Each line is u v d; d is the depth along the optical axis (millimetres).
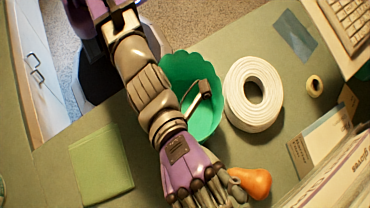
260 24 838
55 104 1317
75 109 1652
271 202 703
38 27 1502
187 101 764
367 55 565
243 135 748
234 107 709
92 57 1435
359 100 784
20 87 872
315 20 581
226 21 1828
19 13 1142
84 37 919
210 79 707
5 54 800
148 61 501
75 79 1437
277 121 760
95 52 1420
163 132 422
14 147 722
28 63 1068
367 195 159
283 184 715
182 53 680
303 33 837
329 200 277
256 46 818
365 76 763
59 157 721
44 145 727
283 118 762
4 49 805
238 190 344
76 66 1456
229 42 818
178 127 426
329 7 575
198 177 359
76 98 1464
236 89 722
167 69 719
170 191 373
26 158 715
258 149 739
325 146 626
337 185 281
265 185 649
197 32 1800
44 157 719
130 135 742
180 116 436
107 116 754
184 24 1813
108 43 517
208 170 360
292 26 842
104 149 722
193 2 1860
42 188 698
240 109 707
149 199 701
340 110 651
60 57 1741
